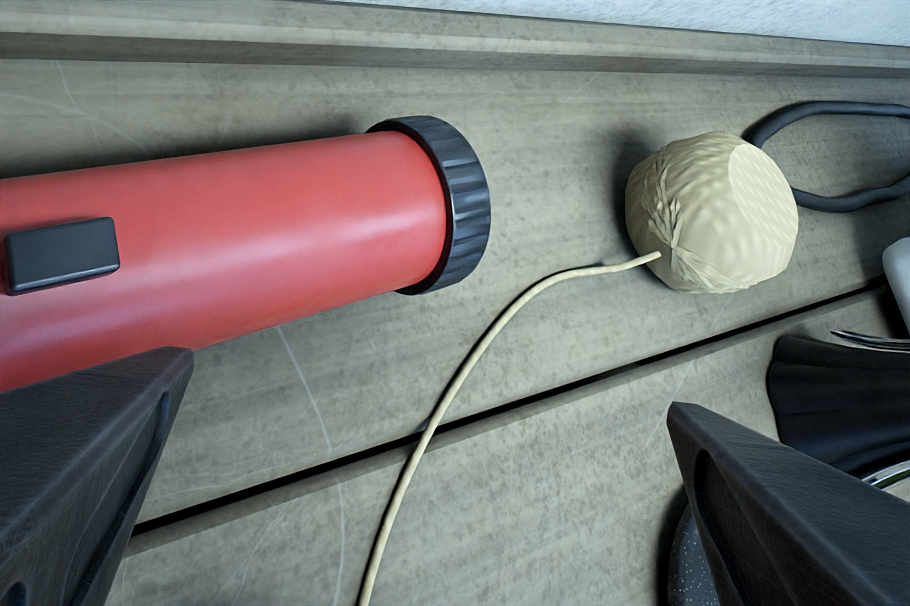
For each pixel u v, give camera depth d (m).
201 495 0.175
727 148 0.271
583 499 0.228
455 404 0.219
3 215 0.137
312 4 0.228
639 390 0.259
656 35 0.323
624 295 0.275
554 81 0.307
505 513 0.212
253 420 0.187
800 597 0.065
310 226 0.170
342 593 0.181
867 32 0.439
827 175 0.393
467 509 0.207
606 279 0.274
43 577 0.056
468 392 0.223
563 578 0.213
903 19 0.431
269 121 0.227
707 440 0.087
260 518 0.178
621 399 0.253
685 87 0.357
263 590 0.172
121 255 0.143
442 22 0.255
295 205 0.169
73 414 0.072
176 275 0.149
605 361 0.257
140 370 0.087
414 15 0.249
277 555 0.177
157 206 0.152
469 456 0.214
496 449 0.220
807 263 0.347
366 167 0.187
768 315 0.318
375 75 0.258
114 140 0.200
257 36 0.215
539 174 0.279
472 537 0.204
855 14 0.399
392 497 0.196
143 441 0.081
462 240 0.196
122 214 0.148
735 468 0.080
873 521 0.069
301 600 0.175
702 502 0.087
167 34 0.200
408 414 0.210
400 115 0.256
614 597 0.219
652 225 0.271
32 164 0.186
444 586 0.194
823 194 0.382
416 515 0.199
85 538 0.067
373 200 0.182
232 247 0.157
